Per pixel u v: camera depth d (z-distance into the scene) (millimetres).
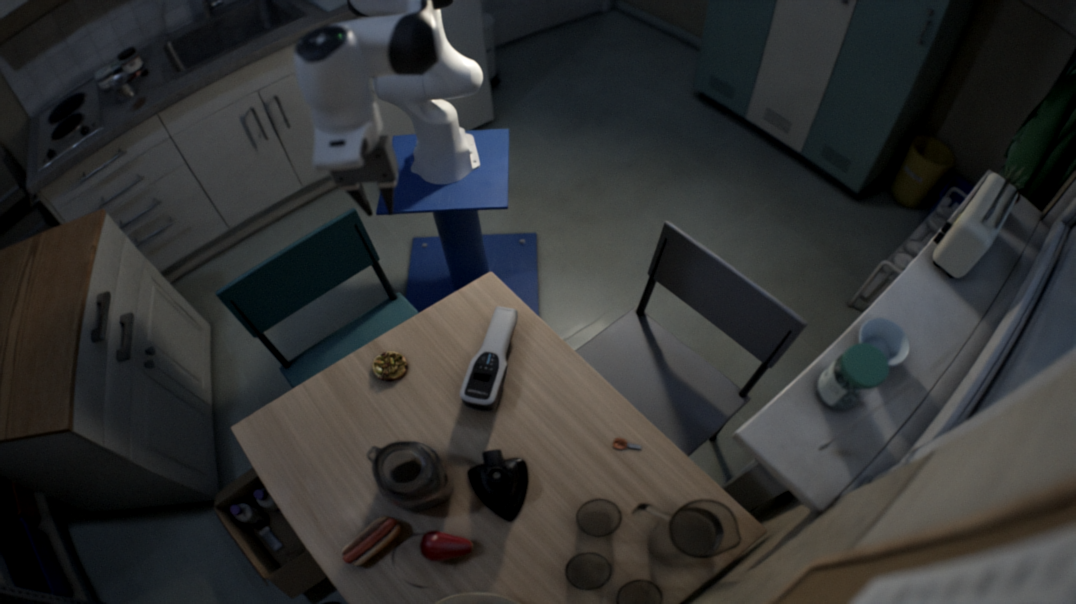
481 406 1058
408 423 1077
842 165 2255
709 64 2496
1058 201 1028
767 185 2425
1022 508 220
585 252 2220
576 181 2434
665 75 2895
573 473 1020
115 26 1600
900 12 1562
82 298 1199
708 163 2500
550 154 2532
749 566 816
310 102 677
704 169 2477
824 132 2225
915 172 2186
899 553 340
